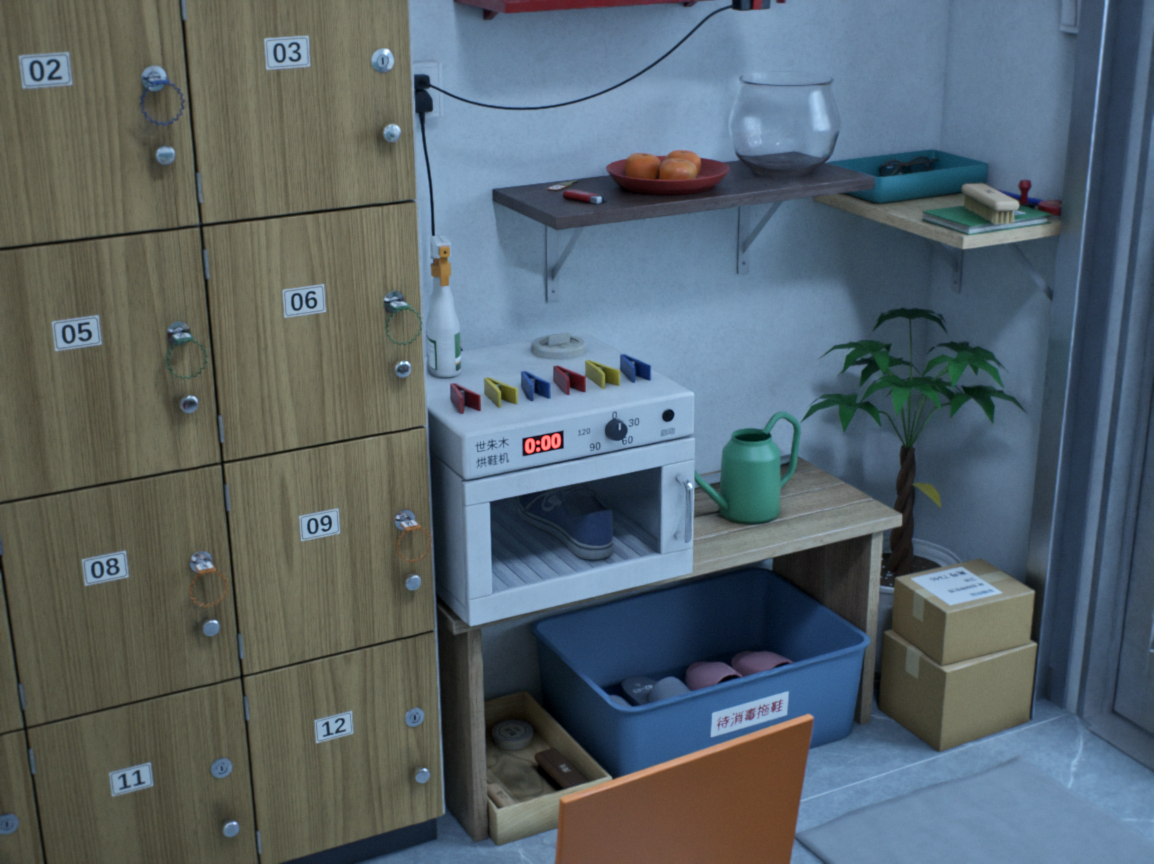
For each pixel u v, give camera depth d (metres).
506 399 2.514
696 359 3.047
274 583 2.371
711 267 2.998
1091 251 2.832
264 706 2.426
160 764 2.375
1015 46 2.929
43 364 2.114
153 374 2.188
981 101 3.034
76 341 2.125
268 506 2.328
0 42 1.968
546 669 2.999
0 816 2.282
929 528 3.396
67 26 1.998
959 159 3.080
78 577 2.227
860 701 3.044
